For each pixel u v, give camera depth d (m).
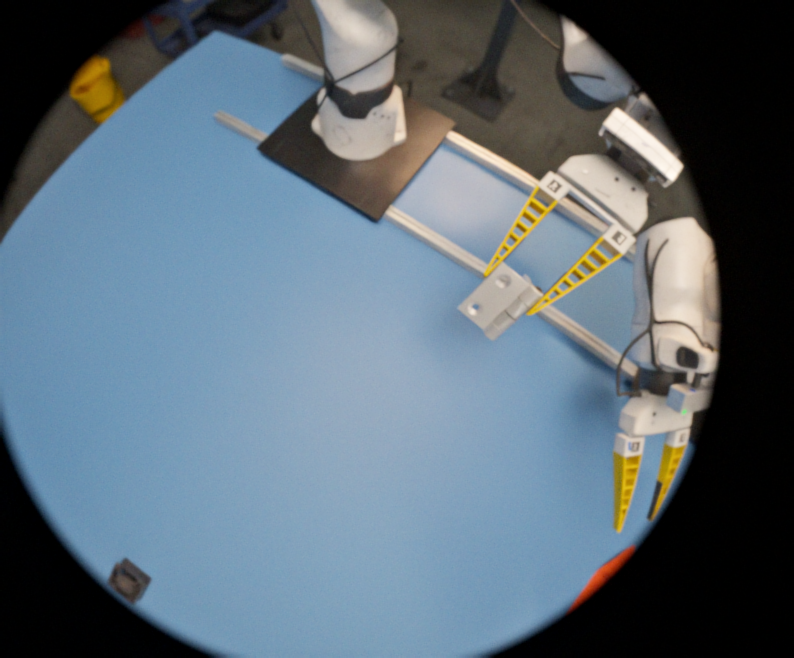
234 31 1.585
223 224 0.597
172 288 0.564
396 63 1.760
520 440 0.495
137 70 1.797
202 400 0.514
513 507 0.468
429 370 0.525
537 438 0.495
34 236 0.599
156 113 0.679
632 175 0.306
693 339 0.298
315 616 0.428
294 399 0.514
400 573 0.445
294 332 0.543
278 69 0.709
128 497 0.471
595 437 0.494
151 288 0.565
